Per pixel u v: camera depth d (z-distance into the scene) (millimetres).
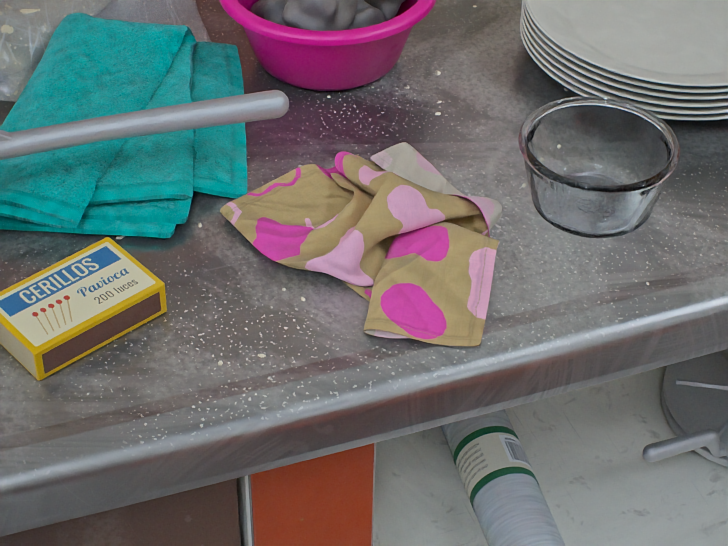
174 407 948
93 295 990
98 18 1202
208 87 1180
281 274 1045
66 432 931
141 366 977
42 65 1169
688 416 1499
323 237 1059
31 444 922
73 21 1196
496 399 1003
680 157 1150
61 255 1056
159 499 1025
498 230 1083
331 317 1014
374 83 1215
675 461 1504
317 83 1190
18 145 1009
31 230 1070
